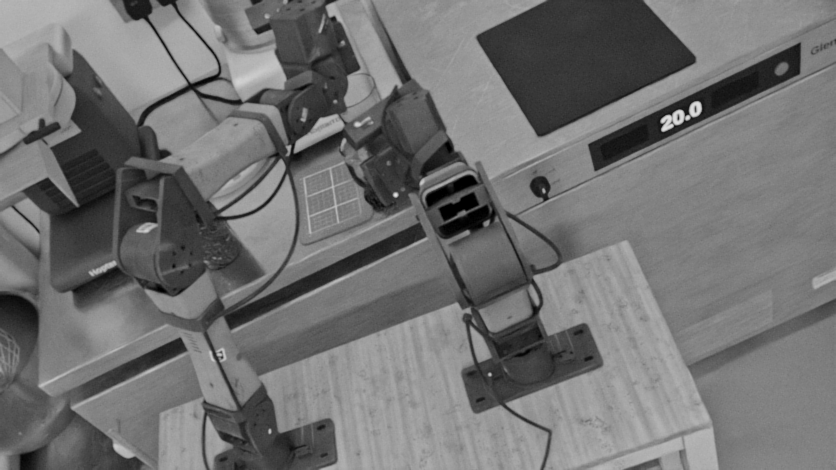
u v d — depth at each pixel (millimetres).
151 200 946
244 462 1157
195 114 1700
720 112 1394
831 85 1429
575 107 1373
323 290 1429
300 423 1238
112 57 1722
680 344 1886
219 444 1264
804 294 1890
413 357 1241
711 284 1742
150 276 933
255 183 998
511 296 942
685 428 1045
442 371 1210
